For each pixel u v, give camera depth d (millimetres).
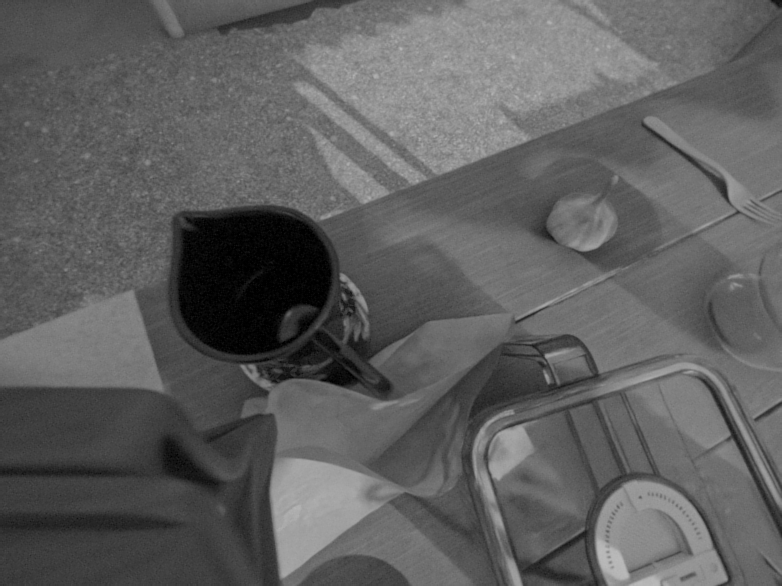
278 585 101
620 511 168
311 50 1508
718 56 1661
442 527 252
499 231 323
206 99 1401
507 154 348
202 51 1468
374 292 299
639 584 158
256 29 1521
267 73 1457
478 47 1575
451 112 1461
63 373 264
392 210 322
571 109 1508
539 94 1520
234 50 1481
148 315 281
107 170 1284
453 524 253
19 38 1428
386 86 1478
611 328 303
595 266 319
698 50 1663
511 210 330
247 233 160
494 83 1521
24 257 1173
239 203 1281
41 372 263
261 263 187
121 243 1209
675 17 1719
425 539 249
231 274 176
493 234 322
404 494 257
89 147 1306
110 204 1247
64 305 1137
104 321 276
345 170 1349
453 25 1604
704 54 1658
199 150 1333
